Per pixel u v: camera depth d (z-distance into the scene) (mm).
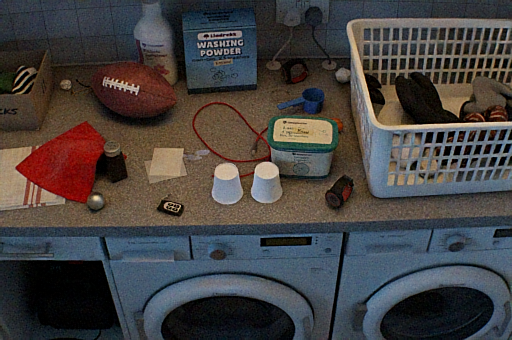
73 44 2099
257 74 2112
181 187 1822
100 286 2361
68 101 2042
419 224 1765
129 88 1875
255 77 2033
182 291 1948
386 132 1592
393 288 1985
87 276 2383
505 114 1710
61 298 2326
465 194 1801
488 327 2136
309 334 2033
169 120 1984
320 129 1789
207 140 1932
